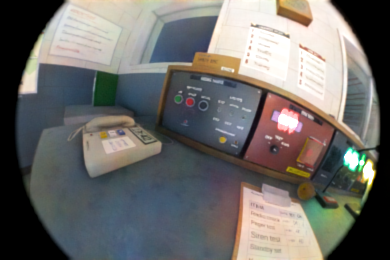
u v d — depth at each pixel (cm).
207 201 15.4
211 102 32.2
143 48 79.8
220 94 30.6
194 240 7.9
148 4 55.7
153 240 6.6
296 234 5.9
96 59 55.1
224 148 33.3
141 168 18.7
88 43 37.4
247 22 35.4
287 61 33.2
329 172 16.0
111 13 35.7
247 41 39.4
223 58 30.7
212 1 41.6
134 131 26.1
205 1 42.8
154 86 68.4
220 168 27.7
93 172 10.2
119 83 88.4
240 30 38.9
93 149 12.6
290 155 24.4
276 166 26.9
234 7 34.0
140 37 68.2
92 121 17.7
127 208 9.4
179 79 34.9
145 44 78.4
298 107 21.2
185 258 5.2
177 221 10.4
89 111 46.8
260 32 34.5
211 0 40.6
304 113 20.5
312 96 31.0
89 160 10.0
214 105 32.0
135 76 75.5
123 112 70.3
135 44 69.2
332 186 14.2
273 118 25.2
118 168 15.3
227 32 42.1
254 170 29.4
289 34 27.0
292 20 21.2
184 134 38.2
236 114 29.9
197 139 36.5
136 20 66.6
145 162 21.1
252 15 32.2
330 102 24.8
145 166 19.8
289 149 24.4
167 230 8.6
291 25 23.6
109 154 13.8
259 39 36.3
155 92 68.8
